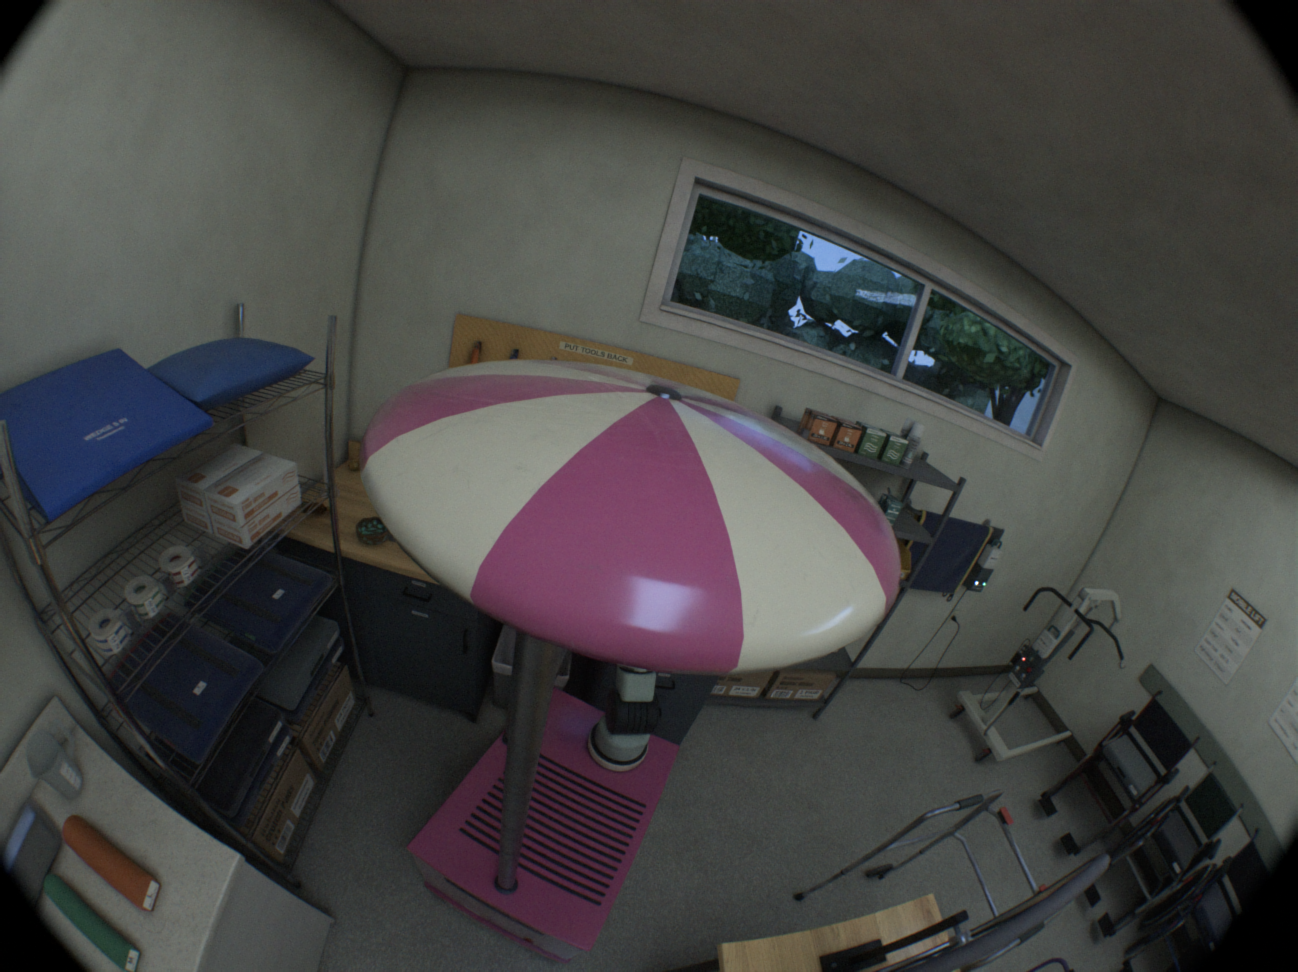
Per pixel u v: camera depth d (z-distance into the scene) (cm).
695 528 26.6
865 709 229.9
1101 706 178.7
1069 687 215.5
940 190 127.9
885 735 210.5
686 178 145.2
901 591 182.9
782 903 115.3
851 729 213.3
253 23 43.4
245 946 26.6
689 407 44.2
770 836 146.7
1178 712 109.1
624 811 100.8
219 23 34.0
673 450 33.5
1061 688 222.9
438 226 148.7
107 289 42.7
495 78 125.4
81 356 40.0
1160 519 172.0
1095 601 167.4
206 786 56.4
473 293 160.3
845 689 244.9
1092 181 63.3
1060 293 153.9
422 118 129.5
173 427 49.2
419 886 96.0
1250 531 88.9
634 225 152.7
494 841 82.8
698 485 30.2
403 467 27.7
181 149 47.5
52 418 27.9
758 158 142.3
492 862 77.2
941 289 169.1
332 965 53.5
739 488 31.4
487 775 100.5
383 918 79.0
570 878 78.4
